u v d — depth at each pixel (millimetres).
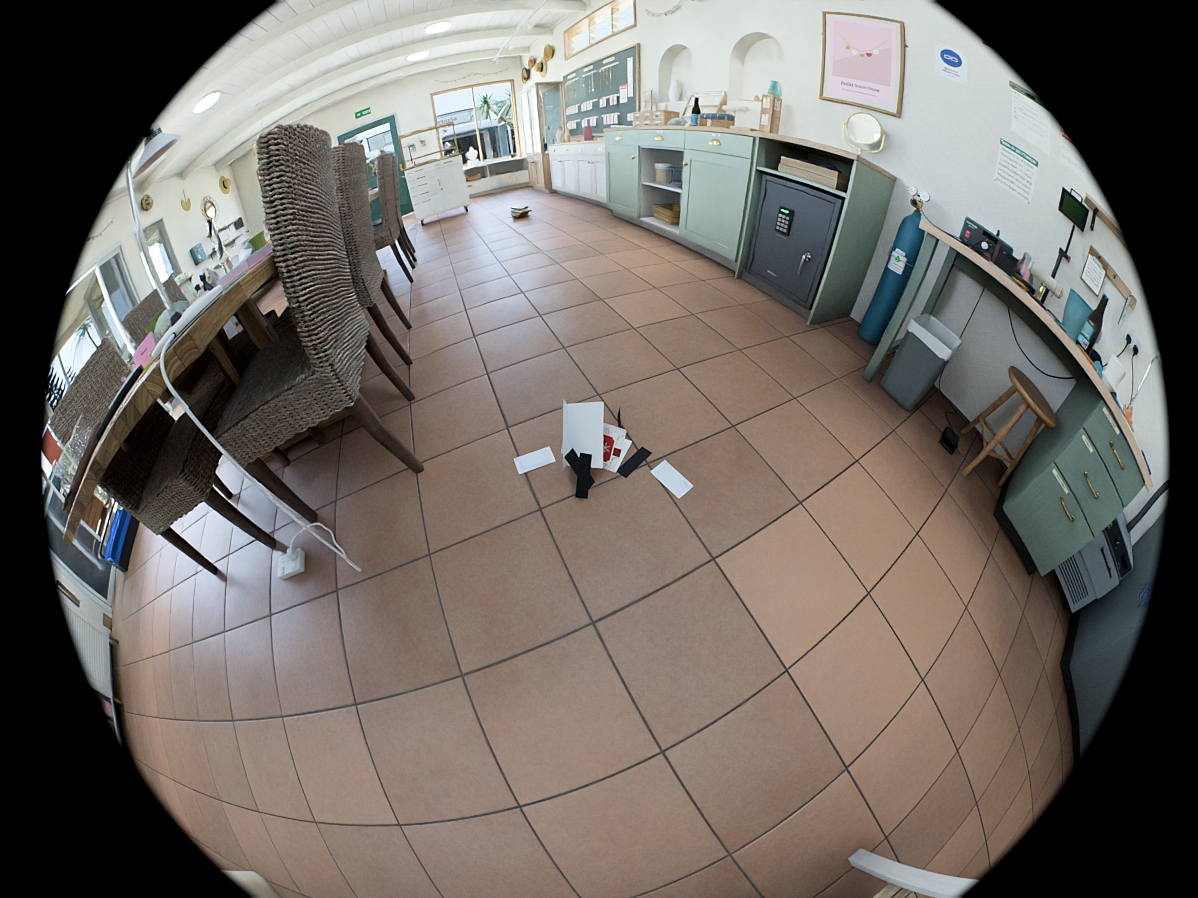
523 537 825
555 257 2022
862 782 376
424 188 3061
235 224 2311
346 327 693
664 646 655
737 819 391
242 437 509
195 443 469
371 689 562
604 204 3071
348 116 2512
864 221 1029
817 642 624
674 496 887
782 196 1216
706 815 409
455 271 2017
